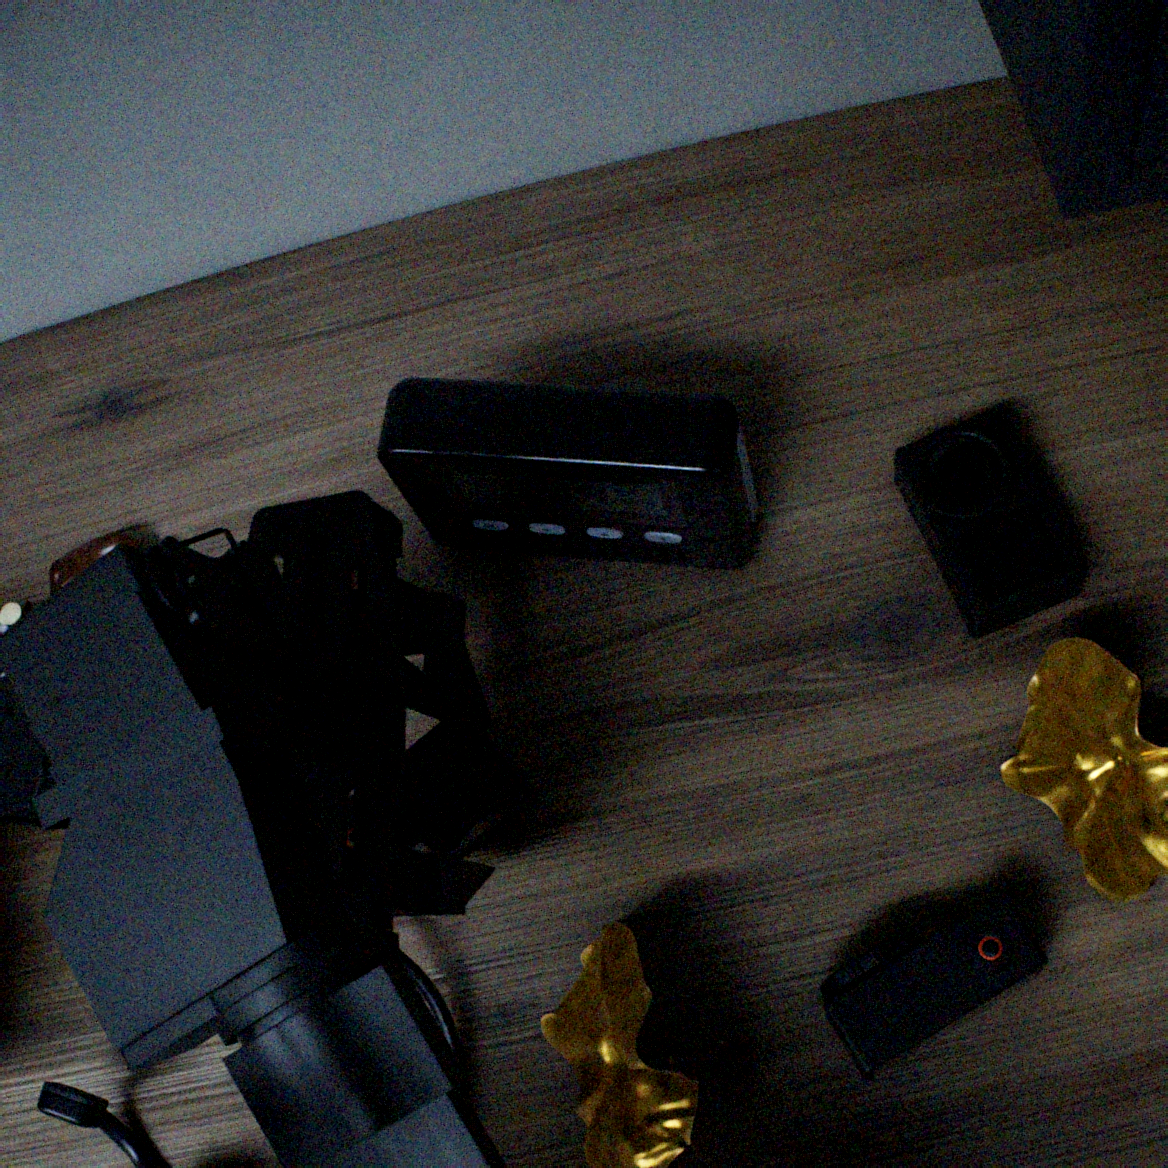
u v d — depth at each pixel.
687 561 0.641
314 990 0.407
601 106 0.657
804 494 0.647
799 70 0.653
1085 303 0.643
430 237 0.699
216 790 0.408
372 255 0.702
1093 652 0.570
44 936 0.665
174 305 0.715
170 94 0.597
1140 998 0.587
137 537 0.694
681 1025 0.614
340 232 0.710
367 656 0.526
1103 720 0.566
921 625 0.629
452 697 0.605
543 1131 0.615
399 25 0.586
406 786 0.604
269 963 0.406
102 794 0.415
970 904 0.605
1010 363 0.644
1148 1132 0.577
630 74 0.639
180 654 0.414
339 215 0.697
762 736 0.631
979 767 0.614
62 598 0.421
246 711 0.424
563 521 0.618
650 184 0.687
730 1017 0.612
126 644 0.413
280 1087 0.411
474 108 0.644
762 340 0.663
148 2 0.546
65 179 0.632
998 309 0.649
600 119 0.665
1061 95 0.381
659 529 0.612
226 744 0.411
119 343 0.716
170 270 0.710
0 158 0.609
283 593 0.485
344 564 0.535
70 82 0.577
